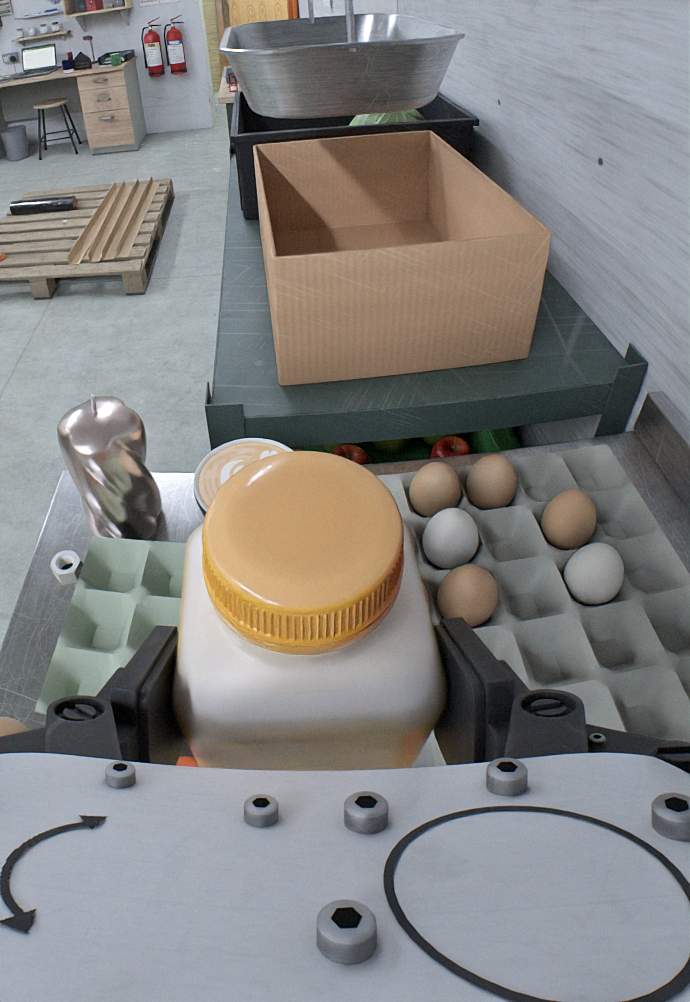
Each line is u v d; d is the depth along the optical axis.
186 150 4.586
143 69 4.996
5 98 5.171
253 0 6.090
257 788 0.051
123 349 2.210
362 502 0.098
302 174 0.837
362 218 0.860
